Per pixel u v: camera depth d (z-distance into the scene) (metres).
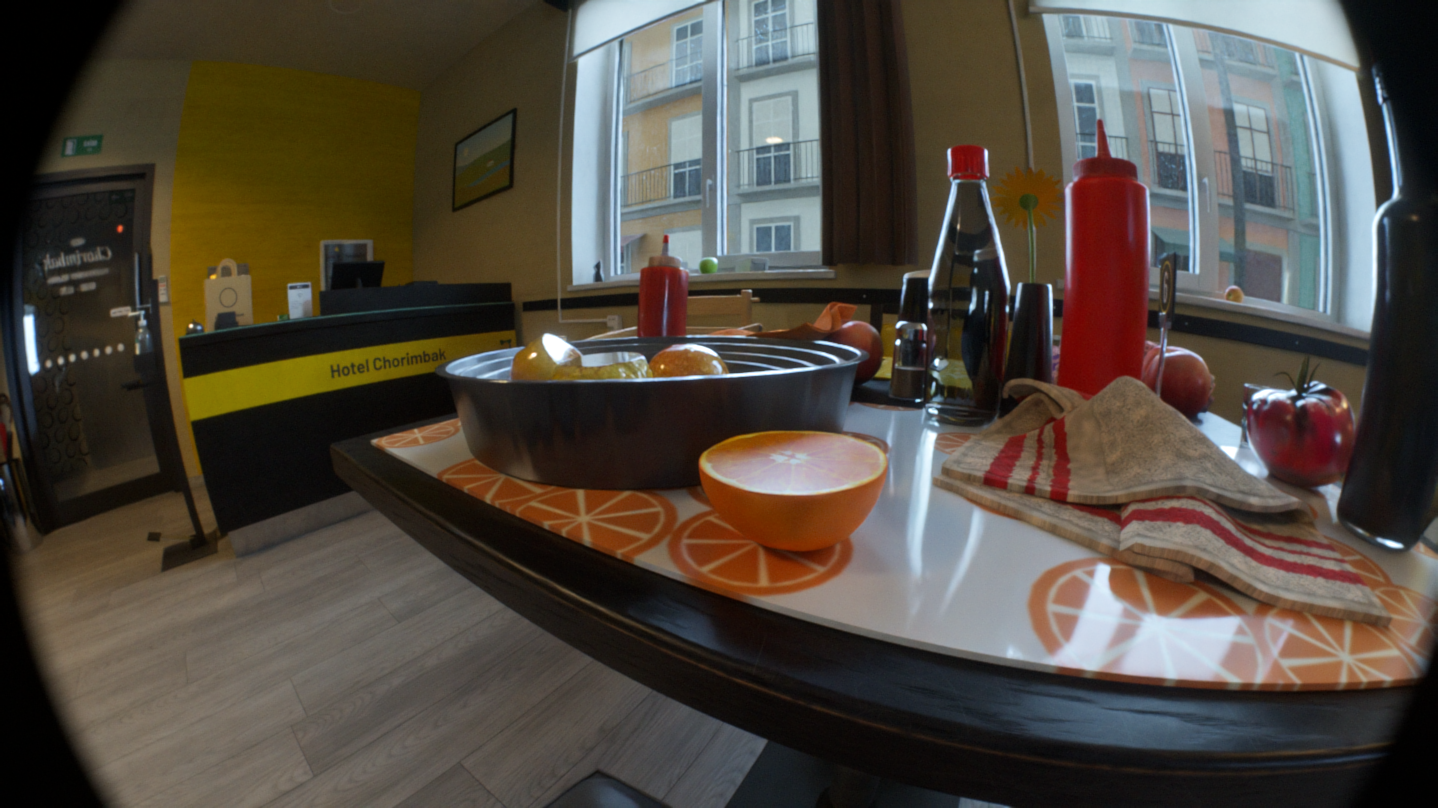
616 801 0.294
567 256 2.138
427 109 2.656
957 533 0.170
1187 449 0.162
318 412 1.471
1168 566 0.114
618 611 0.133
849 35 1.203
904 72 1.159
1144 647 0.089
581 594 0.141
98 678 0.365
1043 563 0.141
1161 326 0.306
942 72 1.178
